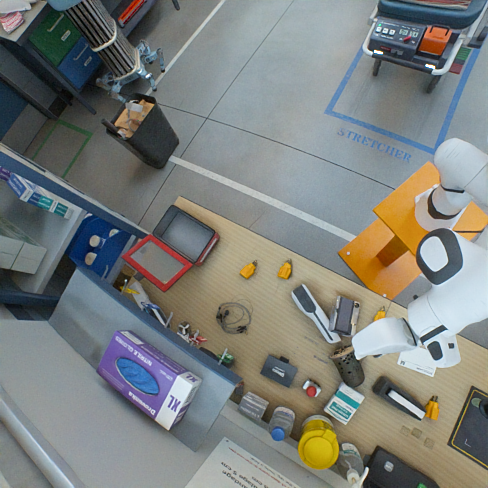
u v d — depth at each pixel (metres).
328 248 1.853
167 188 2.245
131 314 0.733
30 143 2.845
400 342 0.457
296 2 2.565
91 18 1.839
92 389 0.624
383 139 1.970
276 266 1.022
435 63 1.336
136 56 2.401
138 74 2.387
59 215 0.865
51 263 0.880
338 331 0.850
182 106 2.460
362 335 0.485
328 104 2.145
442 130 1.889
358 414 0.831
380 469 0.745
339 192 1.936
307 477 0.725
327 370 0.891
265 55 2.431
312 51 2.334
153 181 2.296
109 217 0.996
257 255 1.047
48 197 0.919
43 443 0.412
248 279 1.031
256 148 2.169
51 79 2.495
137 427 0.585
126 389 0.615
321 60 2.285
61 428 0.463
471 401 0.757
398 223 1.039
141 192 2.294
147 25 2.980
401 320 0.519
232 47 2.552
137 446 0.527
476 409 0.758
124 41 2.222
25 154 2.833
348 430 0.823
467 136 1.836
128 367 0.626
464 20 1.225
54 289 1.150
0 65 2.236
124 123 1.916
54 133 2.803
